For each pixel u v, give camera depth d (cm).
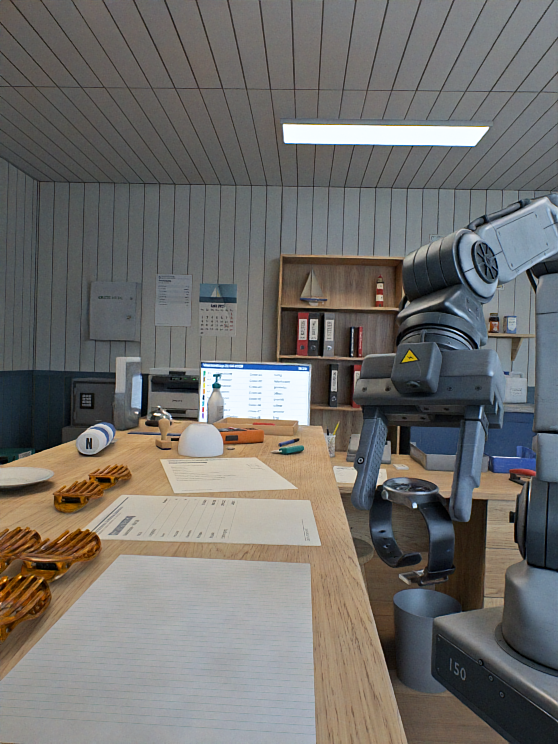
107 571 56.0
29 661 39.3
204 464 113.1
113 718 33.4
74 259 445.3
